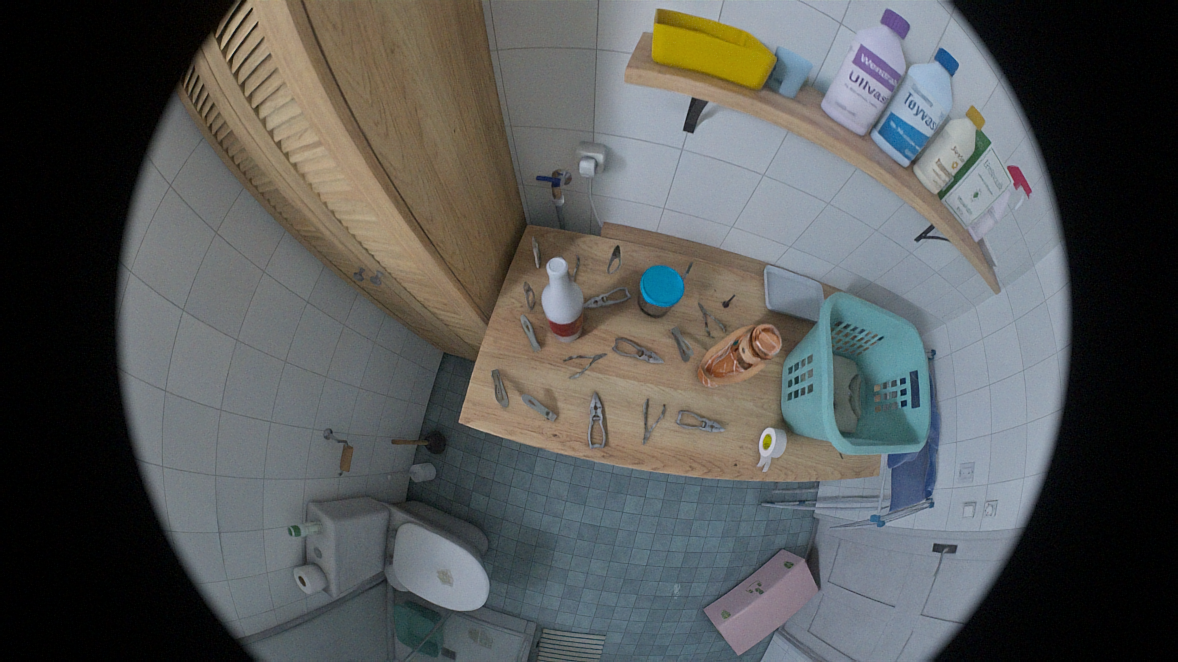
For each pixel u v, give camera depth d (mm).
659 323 726
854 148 229
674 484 1364
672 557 1204
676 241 822
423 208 404
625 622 1038
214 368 273
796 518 1247
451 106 370
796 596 858
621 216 809
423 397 1424
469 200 540
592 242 810
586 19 322
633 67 244
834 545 981
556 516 1290
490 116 500
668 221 781
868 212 490
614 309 736
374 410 1012
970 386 457
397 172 318
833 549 970
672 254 804
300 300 583
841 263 690
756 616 839
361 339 902
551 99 498
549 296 519
